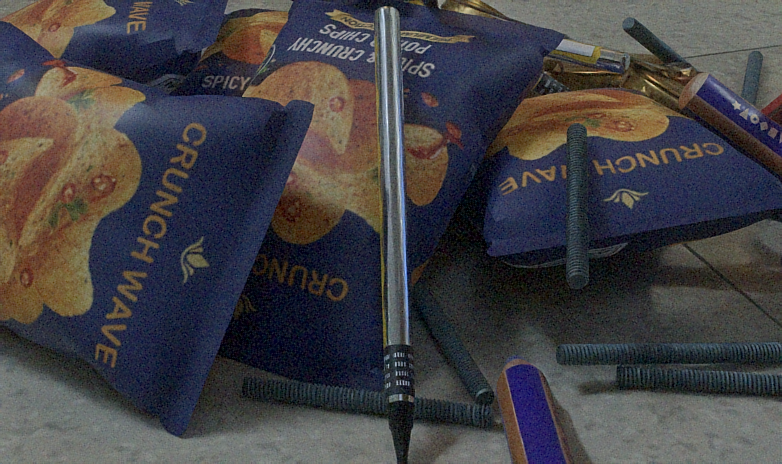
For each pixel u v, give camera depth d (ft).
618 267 1.762
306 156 1.580
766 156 1.690
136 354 1.451
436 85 1.605
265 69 1.691
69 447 1.434
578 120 1.683
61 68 1.571
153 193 1.468
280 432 1.461
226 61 1.885
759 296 1.707
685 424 1.484
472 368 1.519
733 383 1.521
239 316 1.578
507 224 1.561
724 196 1.595
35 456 1.421
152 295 1.459
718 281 1.736
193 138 1.471
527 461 1.274
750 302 1.695
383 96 1.566
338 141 1.580
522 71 1.646
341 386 1.515
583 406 1.508
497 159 1.654
